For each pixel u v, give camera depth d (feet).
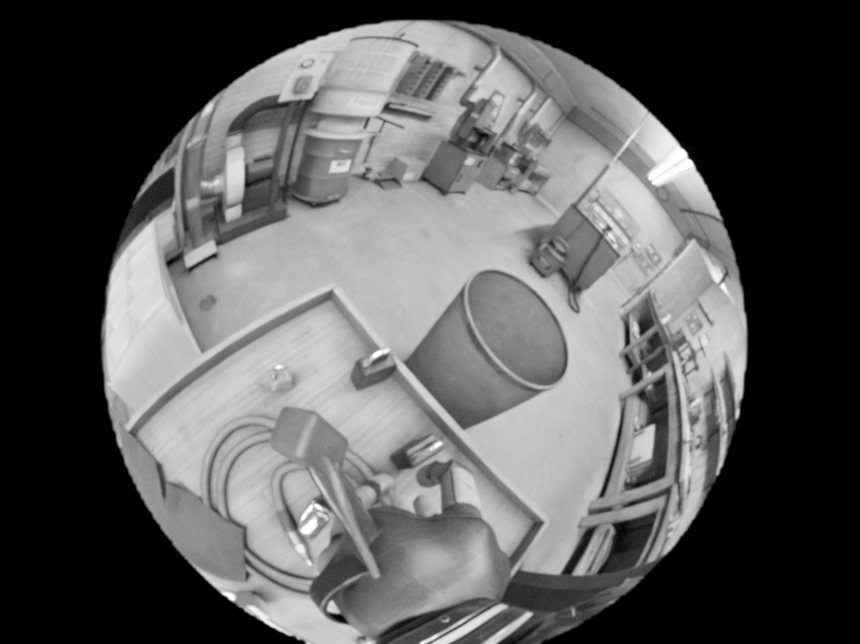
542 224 12.136
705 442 2.417
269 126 3.232
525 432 4.573
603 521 3.185
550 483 4.166
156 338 1.359
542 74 4.824
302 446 0.216
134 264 1.189
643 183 8.880
